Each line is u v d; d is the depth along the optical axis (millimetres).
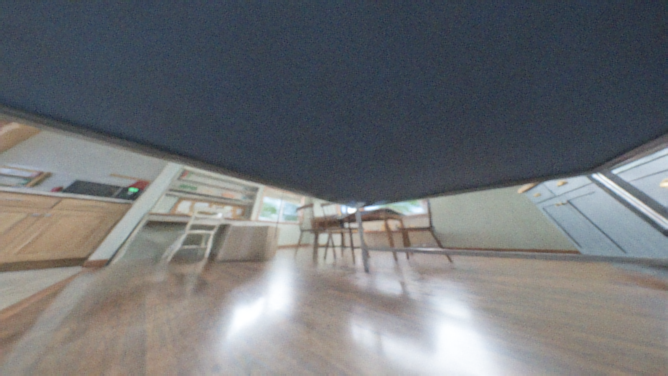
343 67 236
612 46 214
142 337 375
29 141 1712
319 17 182
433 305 525
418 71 243
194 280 879
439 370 272
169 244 2224
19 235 1238
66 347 344
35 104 293
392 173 640
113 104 295
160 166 2497
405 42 207
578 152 494
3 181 1519
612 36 203
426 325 409
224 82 256
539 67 240
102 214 1573
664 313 453
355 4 172
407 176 675
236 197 3201
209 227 2676
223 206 2976
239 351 325
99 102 290
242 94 278
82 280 913
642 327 387
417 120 347
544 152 491
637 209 725
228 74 244
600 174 606
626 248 848
